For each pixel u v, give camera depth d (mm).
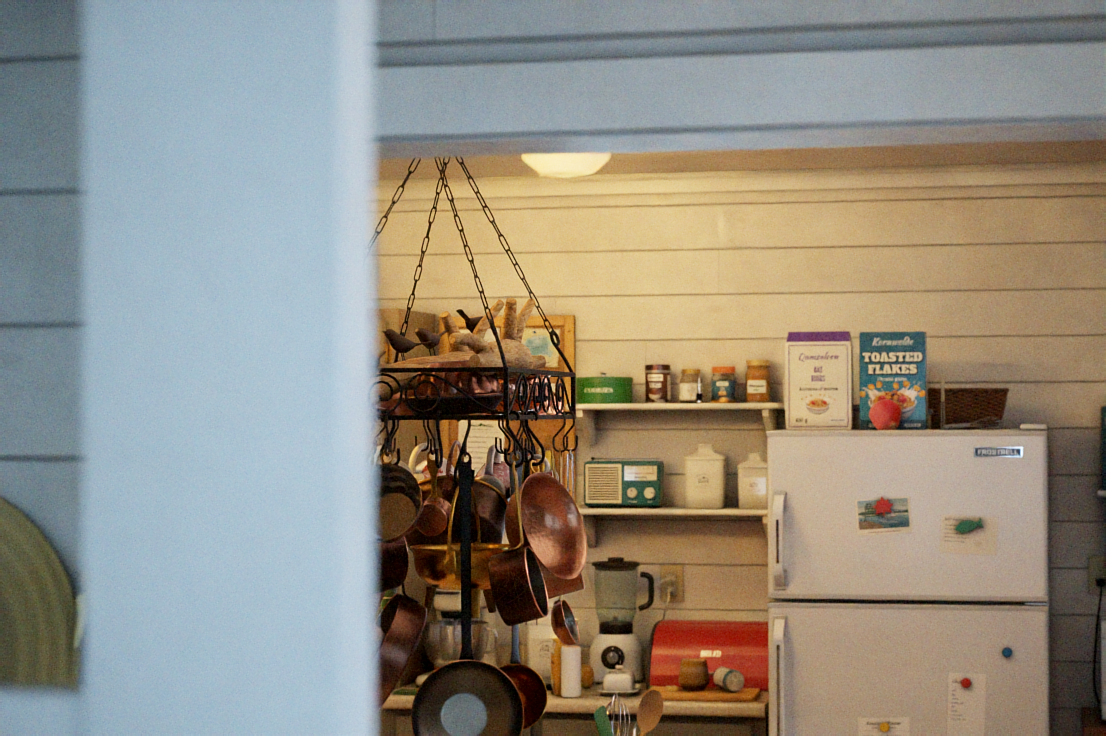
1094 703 6958
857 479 6377
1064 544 6985
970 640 6305
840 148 6598
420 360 4015
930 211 7087
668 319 7251
